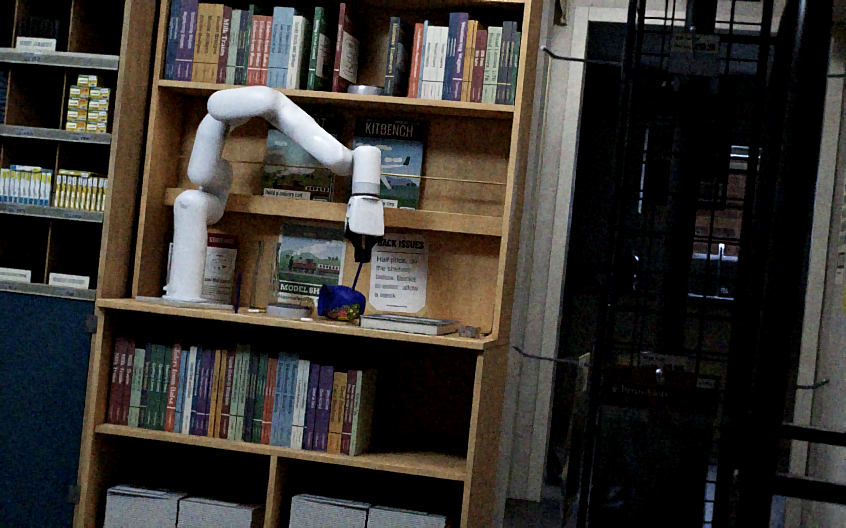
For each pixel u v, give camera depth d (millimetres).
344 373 3663
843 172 5527
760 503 1131
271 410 3709
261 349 3782
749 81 9227
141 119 3941
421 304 3973
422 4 3888
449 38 3778
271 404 3710
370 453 3736
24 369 3844
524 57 3713
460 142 3961
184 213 3792
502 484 3924
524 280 3959
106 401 3808
